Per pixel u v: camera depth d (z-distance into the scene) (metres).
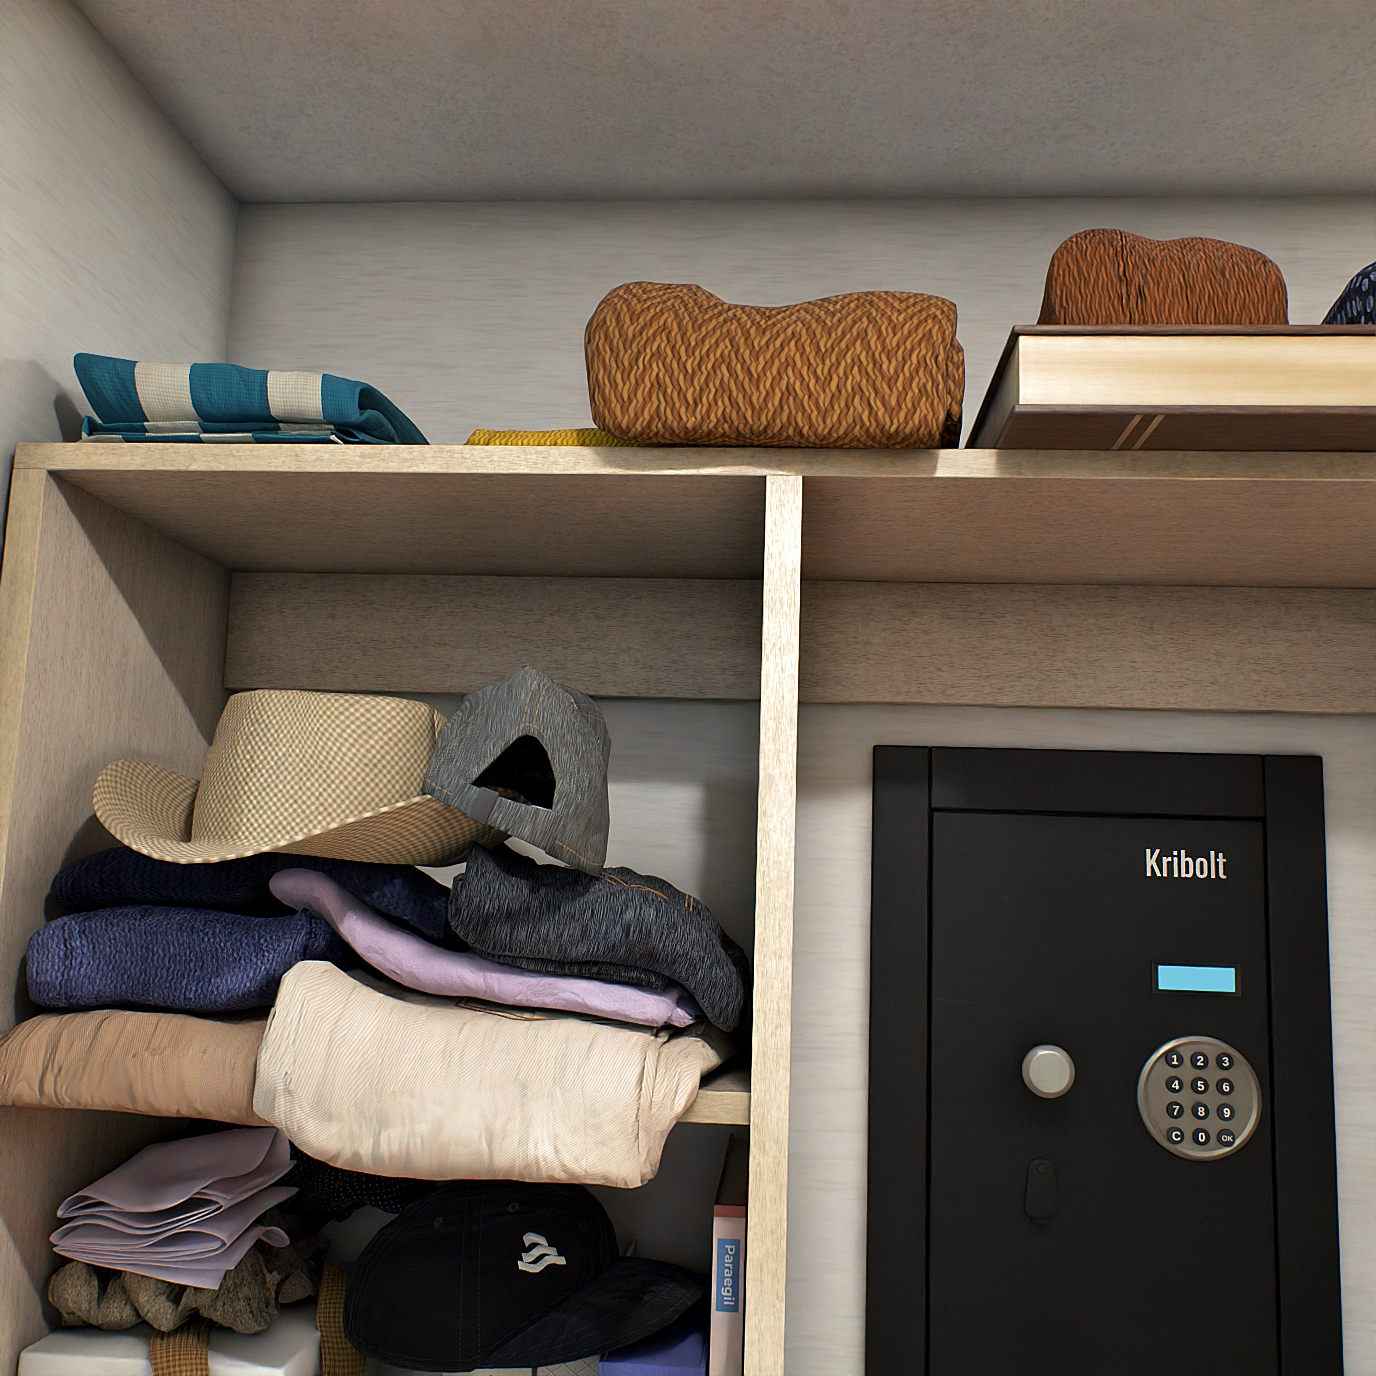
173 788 0.929
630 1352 0.832
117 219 0.985
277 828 0.791
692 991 0.801
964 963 1.047
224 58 0.981
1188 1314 0.999
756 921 0.772
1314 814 1.044
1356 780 1.053
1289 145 1.050
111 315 0.980
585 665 1.093
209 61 0.985
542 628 1.100
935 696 1.068
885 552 0.990
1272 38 0.919
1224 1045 1.020
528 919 0.794
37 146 0.881
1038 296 1.129
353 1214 1.063
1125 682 1.058
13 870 0.820
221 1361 0.826
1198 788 1.053
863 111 1.022
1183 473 0.790
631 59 0.966
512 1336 0.833
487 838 0.866
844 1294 1.027
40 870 0.850
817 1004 1.059
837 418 0.775
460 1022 0.779
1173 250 0.786
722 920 1.074
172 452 0.841
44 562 0.847
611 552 1.017
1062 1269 1.010
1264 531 0.899
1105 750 1.065
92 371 0.869
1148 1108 1.018
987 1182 1.023
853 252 1.147
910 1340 1.011
